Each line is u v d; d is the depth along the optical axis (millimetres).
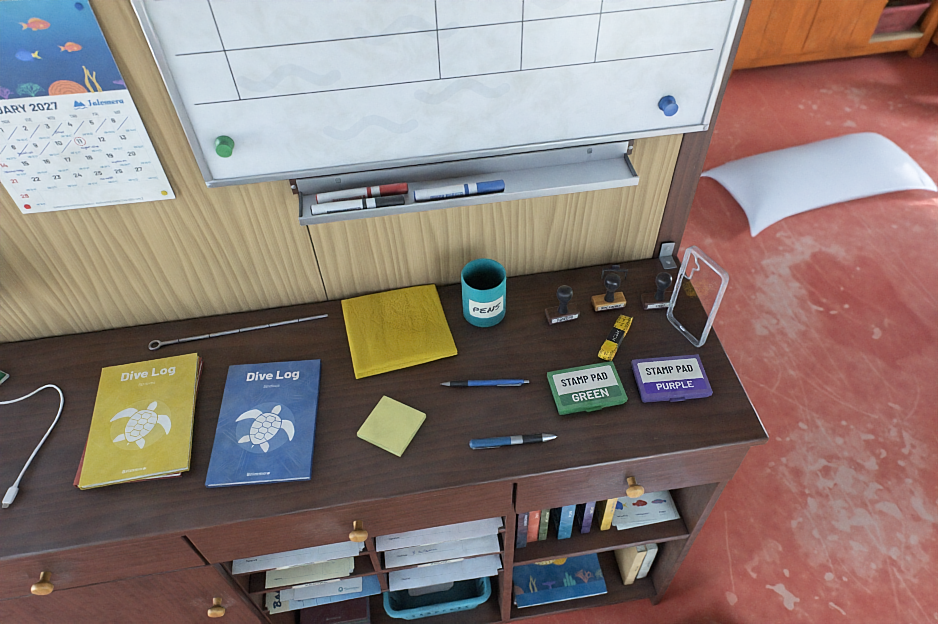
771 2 2912
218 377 1109
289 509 958
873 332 2205
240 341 1156
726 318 2257
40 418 1067
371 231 1111
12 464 1016
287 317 1189
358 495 969
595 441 1016
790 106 3034
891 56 3277
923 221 2534
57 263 1062
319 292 1199
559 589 1585
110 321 1173
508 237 1169
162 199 996
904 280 2347
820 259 2422
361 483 981
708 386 1054
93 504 971
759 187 2504
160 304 1161
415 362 1107
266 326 1171
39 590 978
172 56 835
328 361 1124
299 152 964
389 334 1144
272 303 1201
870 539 1770
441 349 1120
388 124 952
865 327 2219
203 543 1009
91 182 957
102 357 1142
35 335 1171
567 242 1201
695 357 1090
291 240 1099
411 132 967
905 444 1943
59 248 1041
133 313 1167
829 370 2113
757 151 2832
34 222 999
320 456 1011
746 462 1918
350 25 839
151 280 1117
